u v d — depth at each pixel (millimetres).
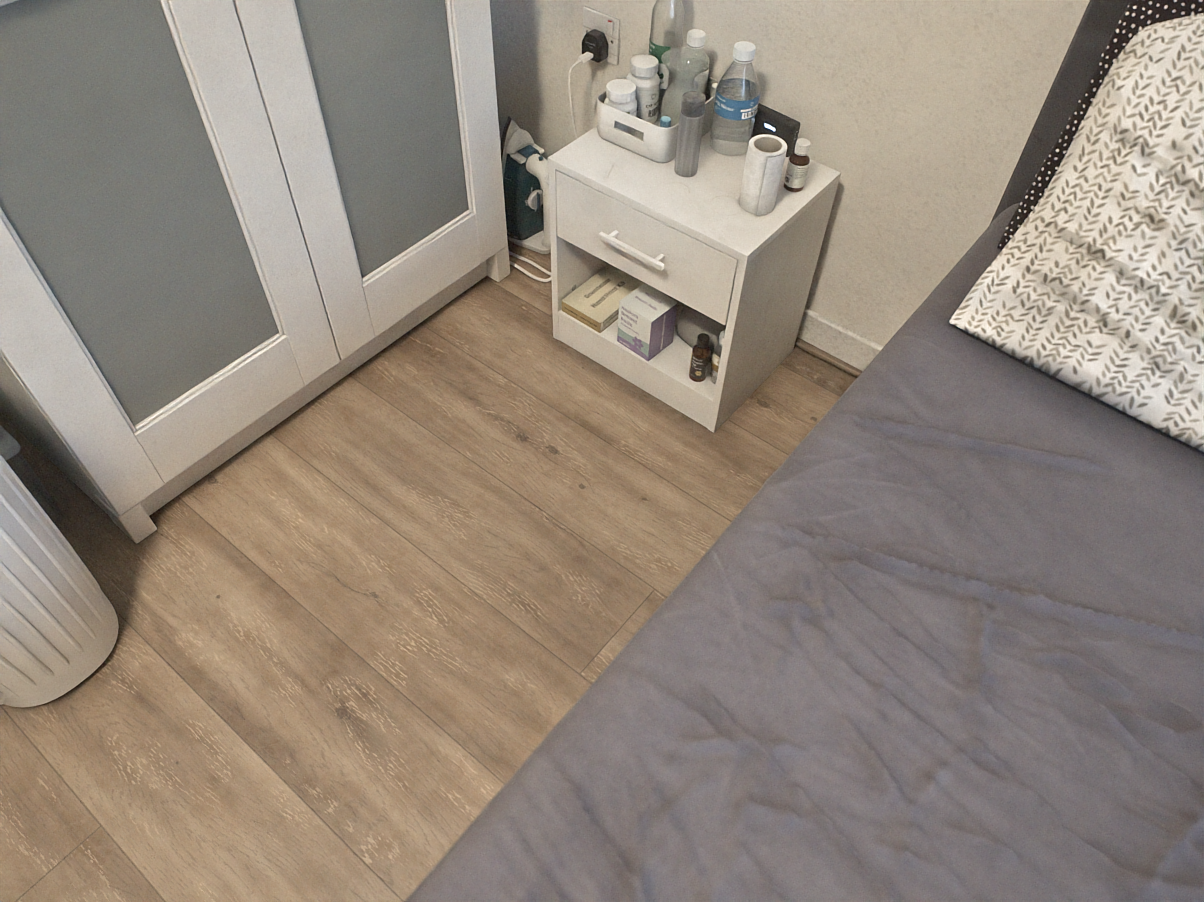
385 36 1336
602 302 1695
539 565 1439
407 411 1646
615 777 684
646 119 1509
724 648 758
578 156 1464
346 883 1130
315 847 1157
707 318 1582
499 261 1849
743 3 1425
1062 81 1116
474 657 1333
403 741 1249
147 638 1340
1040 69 1201
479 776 1220
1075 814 677
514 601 1396
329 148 1349
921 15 1258
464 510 1506
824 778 690
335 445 1590
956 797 683
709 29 1495
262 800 1193
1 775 1206
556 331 1761
